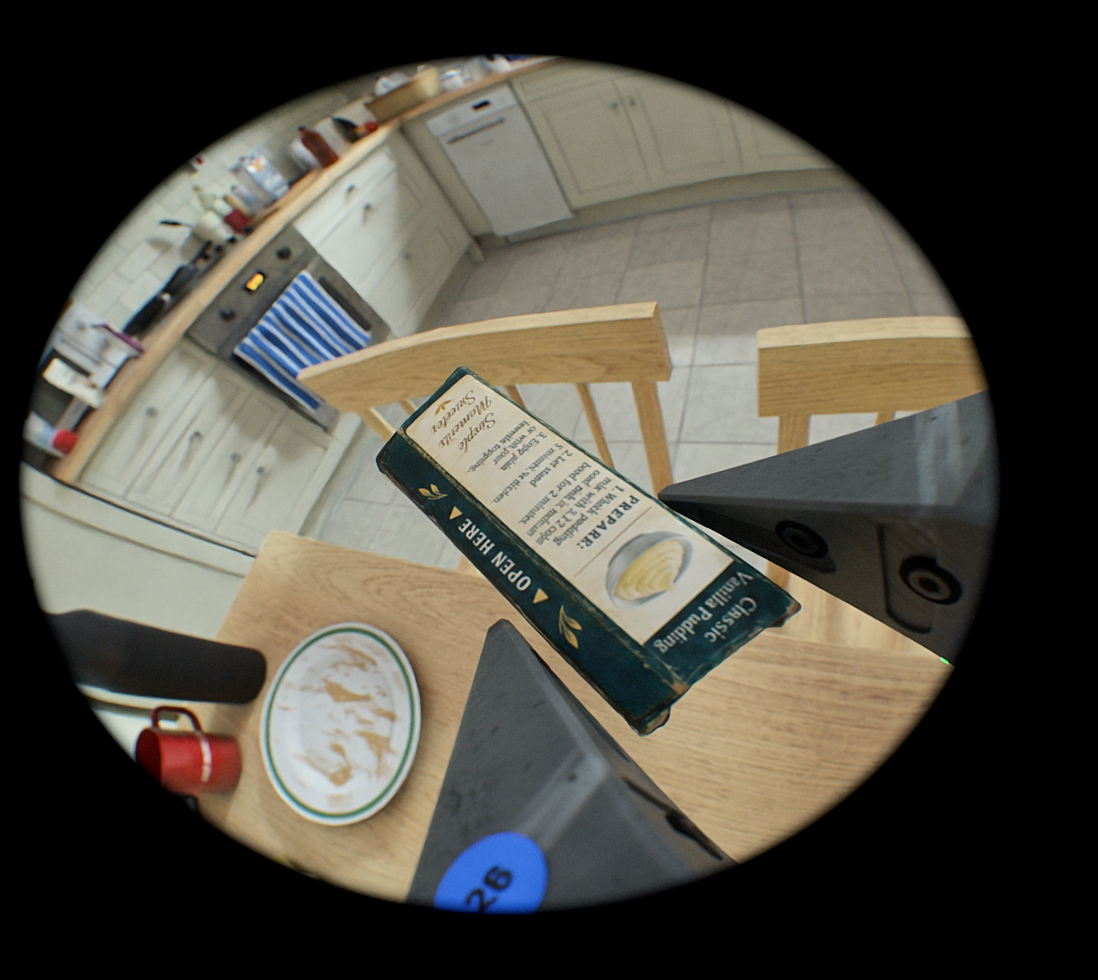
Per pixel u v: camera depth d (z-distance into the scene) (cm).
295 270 137.4
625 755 5.2
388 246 176.7
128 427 105.0
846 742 21.6
